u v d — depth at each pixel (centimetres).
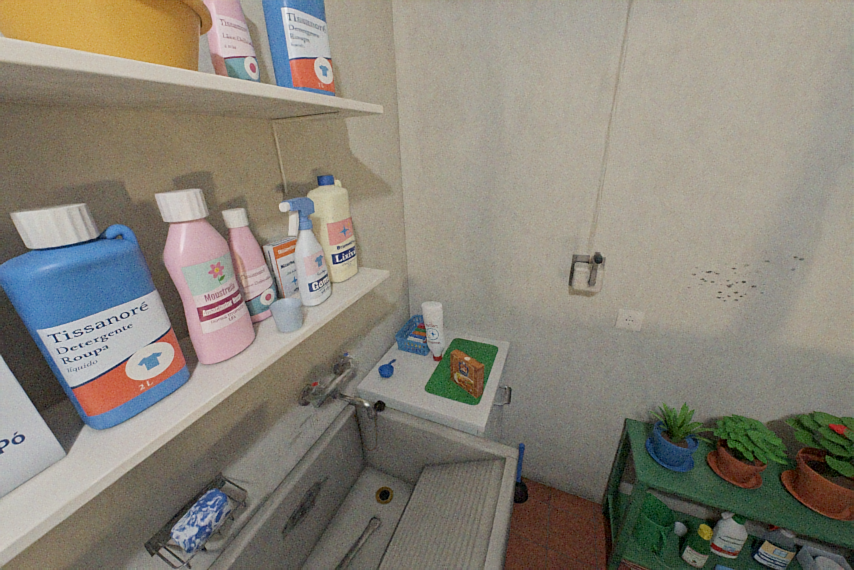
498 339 144.4
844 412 101.1
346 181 100.6
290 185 80.1
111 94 37.2
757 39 79.9
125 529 55.0
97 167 46.2
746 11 78.9
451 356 115.8
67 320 34.9
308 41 61.0
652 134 95.5
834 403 101.4
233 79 40.3
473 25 103.9
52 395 44.6
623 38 90.2
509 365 147.2
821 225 87.6
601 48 93.0
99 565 51.9
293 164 80.2
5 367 31.5
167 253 45.0
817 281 92.3
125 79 31.0
